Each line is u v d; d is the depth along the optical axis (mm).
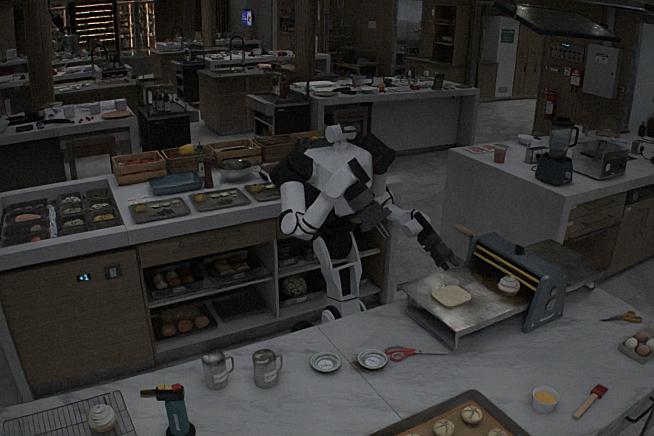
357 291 2306
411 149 6959
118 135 4736
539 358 1688
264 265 3174
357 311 2323
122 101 4898
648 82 7111
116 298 2556
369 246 3470
